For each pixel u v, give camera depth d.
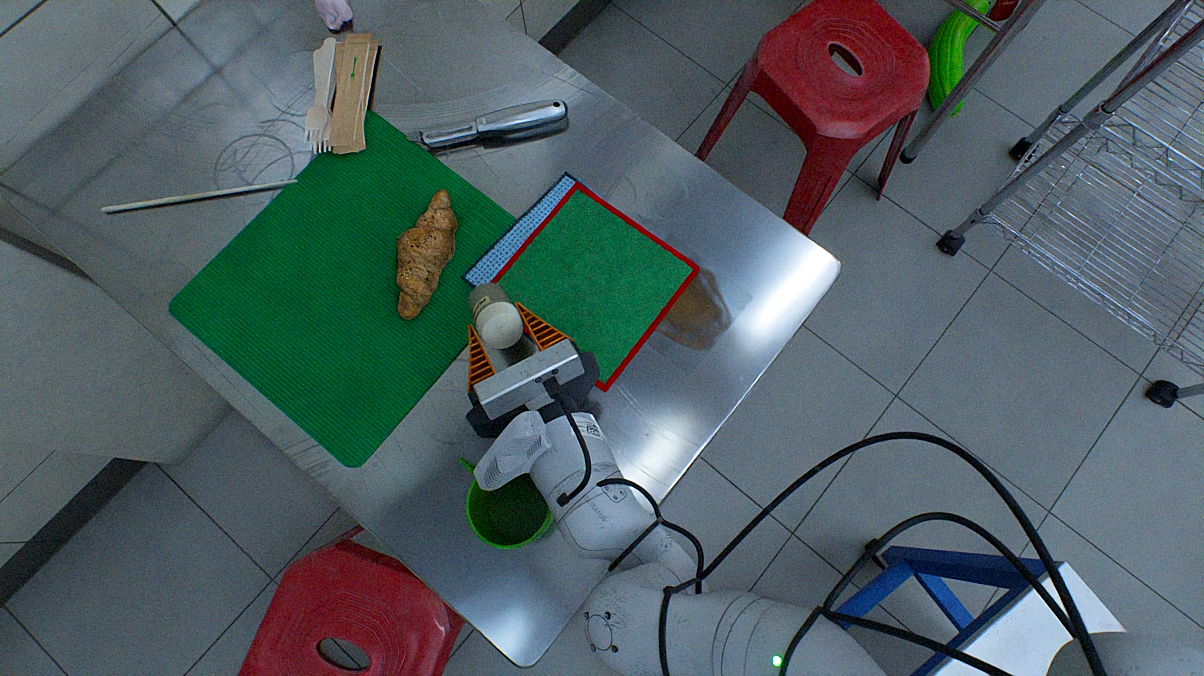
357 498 0.747
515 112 0.835
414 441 0.763
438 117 0.866
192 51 0.892
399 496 0.747
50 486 1.309
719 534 1.458
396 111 0.869
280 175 0.847
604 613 0.490
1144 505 1.470
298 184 0.839
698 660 0.442
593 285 0.801
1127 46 1.311
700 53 1.761
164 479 1.493
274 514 1.474
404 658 0.985
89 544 1.460
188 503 1.480
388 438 0.764
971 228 1.634
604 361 0.779
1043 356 1.554
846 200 1.654
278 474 1.495
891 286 1.598
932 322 1.575
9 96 0.817
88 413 1.176
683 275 0.804
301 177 0.842
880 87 1.220
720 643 0.432
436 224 0.783
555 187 0.837
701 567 0.523
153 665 1.399
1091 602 0.831
